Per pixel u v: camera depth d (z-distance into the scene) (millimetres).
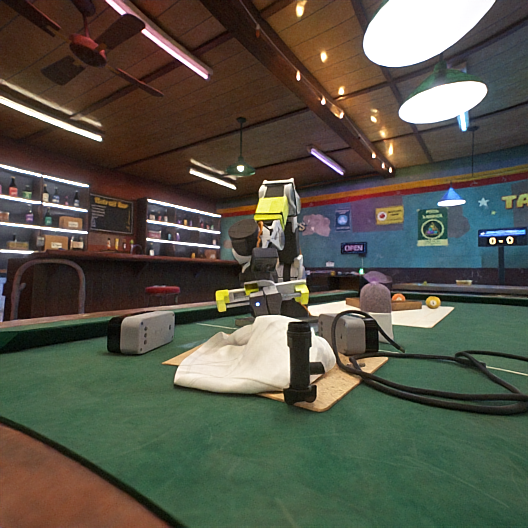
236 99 3385
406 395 377
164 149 4790
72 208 4938
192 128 4079
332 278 5693
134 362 518
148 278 3751
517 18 2548
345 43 2555
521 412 364
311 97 3053
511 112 3699
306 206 6426
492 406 353
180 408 345
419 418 329
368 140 4299
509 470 264
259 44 2366
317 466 244
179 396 378
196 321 952
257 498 154
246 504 150
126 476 169
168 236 6397
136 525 140
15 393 289
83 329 676
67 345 633
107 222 5637
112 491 159
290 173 5791
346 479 230
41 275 2874
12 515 158
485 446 289
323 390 392
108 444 199
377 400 374
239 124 3945
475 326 951
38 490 167
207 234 7605
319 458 255
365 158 4615
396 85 3098
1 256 4474
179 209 6852
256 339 446
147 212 5988
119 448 195
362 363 491
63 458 188
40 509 157
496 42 2695
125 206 5915
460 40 2608
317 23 2366
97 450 193
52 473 176
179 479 166
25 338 598
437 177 5108
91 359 534
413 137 4244
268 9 2231
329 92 3228
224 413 334
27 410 253
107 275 3357
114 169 5701
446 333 823
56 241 4759
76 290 3109
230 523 139
